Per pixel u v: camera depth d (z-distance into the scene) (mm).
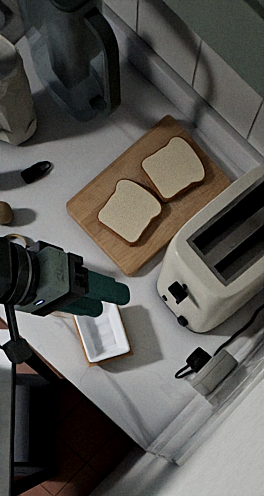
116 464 1714
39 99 883
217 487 227
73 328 885
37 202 882
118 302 554
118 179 871
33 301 506
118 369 889
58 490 1782
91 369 886
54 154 884
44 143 883
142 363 892
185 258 706
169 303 860
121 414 889
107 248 869
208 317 783
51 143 884
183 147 866
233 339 903
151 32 813
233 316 903
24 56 882
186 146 866
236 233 710
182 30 760
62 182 885
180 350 897
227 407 386
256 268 712
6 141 867
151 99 896
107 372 888
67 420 1786
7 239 454
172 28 772
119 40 866
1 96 747
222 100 818
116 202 858
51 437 1648
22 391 1528
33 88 883
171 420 895
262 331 772
